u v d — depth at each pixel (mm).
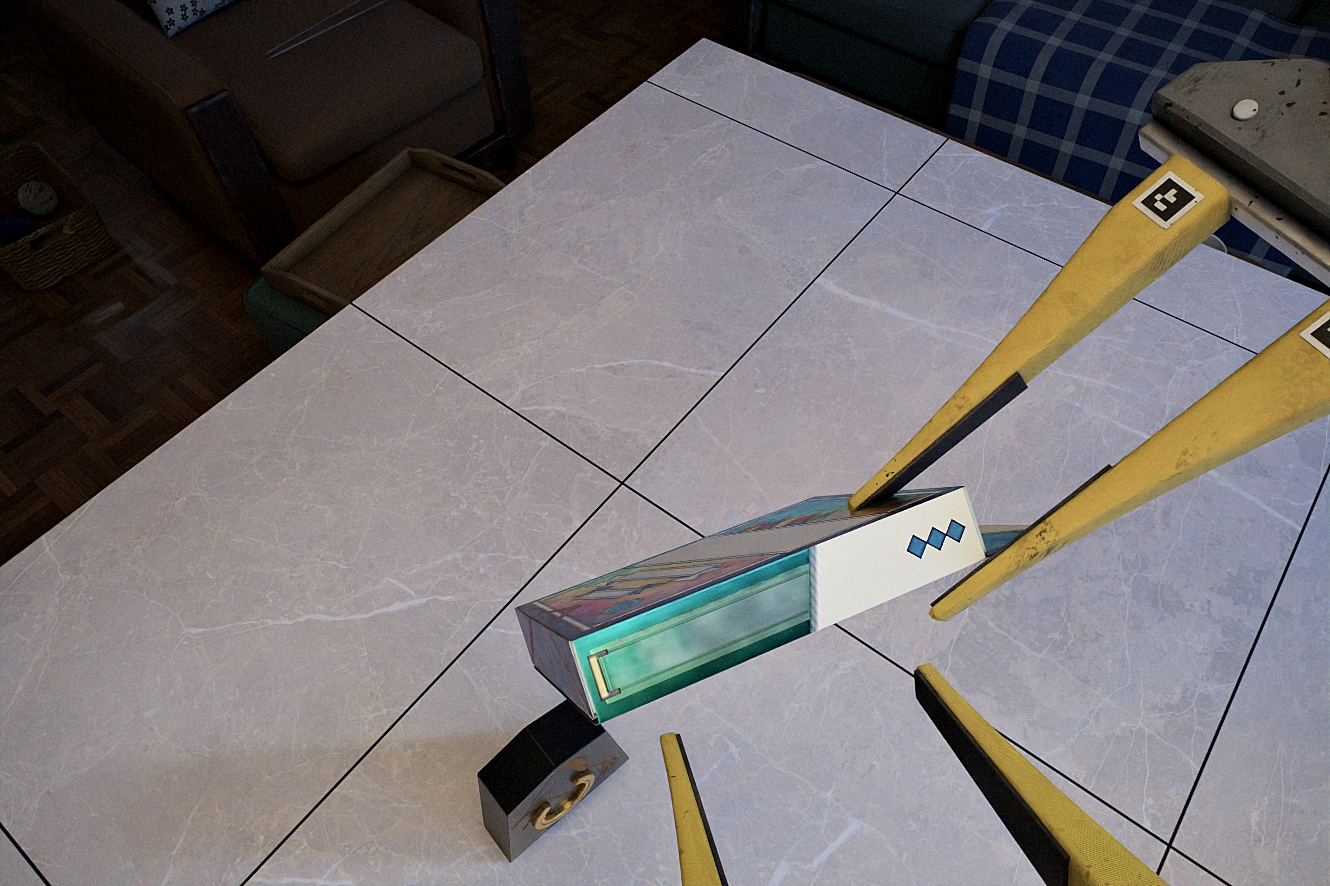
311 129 1801
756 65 1090
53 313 2087
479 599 686
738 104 1045
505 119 2172
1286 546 703
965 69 1999
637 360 822
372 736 626
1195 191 241
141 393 1947
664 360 821
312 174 1842
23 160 2236
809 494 736
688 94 1057
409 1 2108
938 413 266
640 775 609
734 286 874
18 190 2263
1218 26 1930
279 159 1785
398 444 770
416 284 881
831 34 2219
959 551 250
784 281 878
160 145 1811
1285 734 619
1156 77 1824
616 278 883
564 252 905
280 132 1785
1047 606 677
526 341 837
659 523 722
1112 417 778
